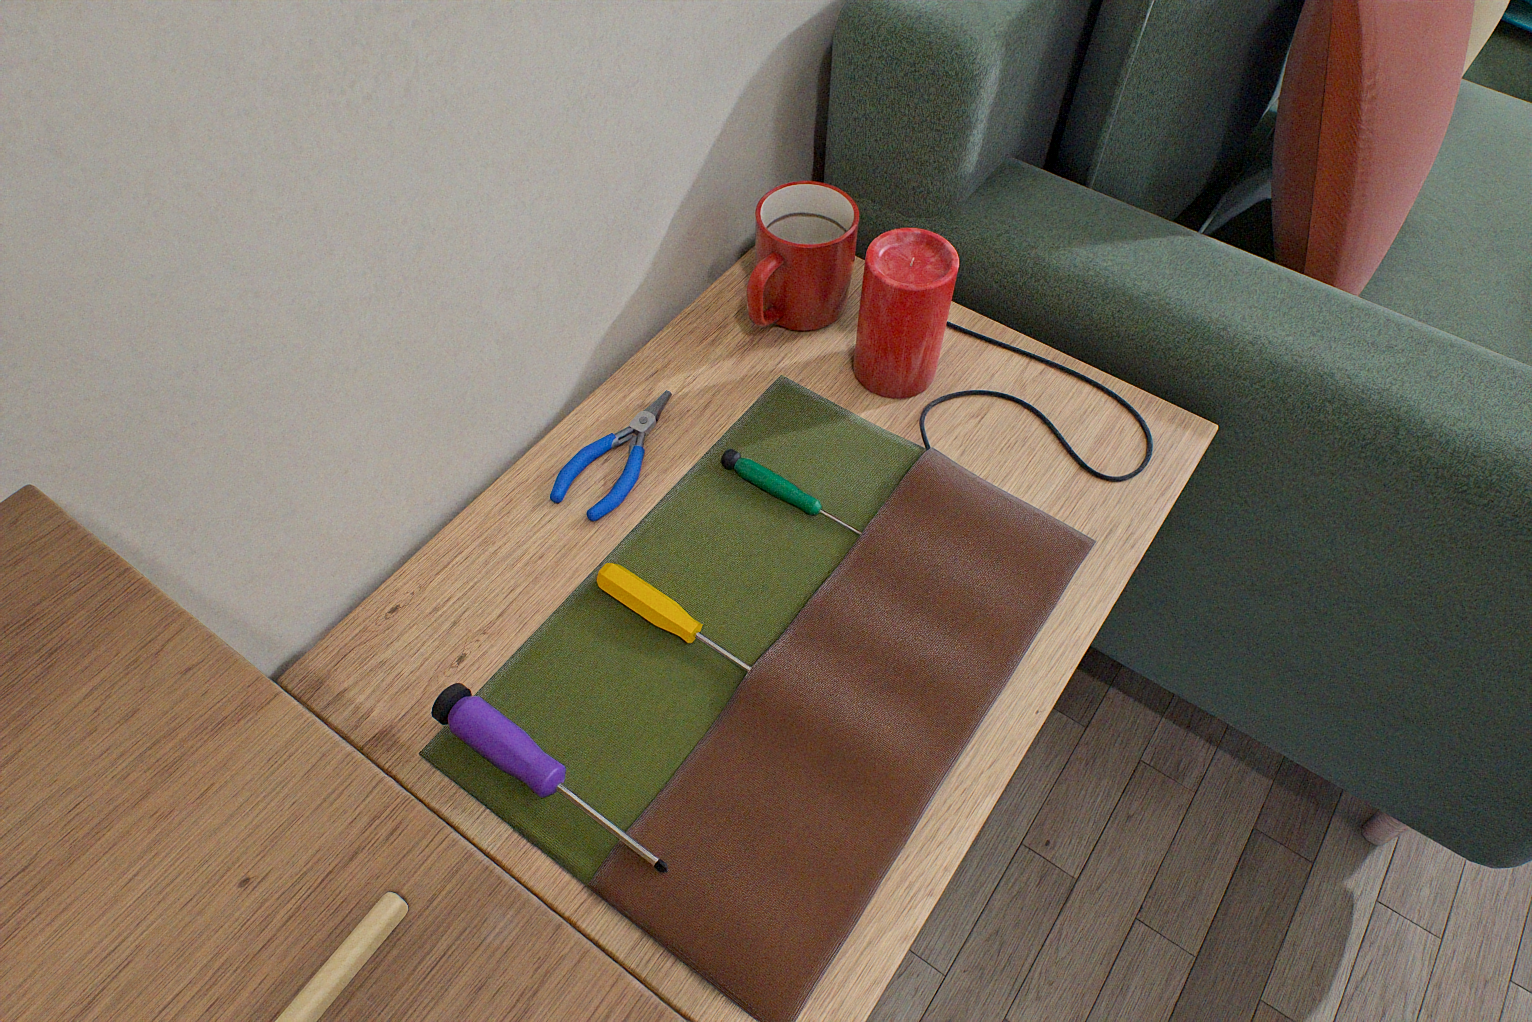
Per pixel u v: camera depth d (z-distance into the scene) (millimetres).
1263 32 880
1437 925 1113
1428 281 1074
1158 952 1094
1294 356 773
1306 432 776
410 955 340
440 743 636
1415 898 1129
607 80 670
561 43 619
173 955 340
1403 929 1110
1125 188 933
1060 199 877
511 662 669
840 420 793
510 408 758
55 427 471
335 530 664
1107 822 1177
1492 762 891
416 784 621
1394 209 899
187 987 334
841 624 678
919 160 834
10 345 436
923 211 872
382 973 337
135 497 525
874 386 803
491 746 610
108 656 404
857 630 675
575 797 602
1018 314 868
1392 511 778
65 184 423
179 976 336
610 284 787
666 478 760
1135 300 812
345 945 331
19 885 353
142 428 509
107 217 444
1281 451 802
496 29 572
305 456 610
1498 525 733
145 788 373
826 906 576
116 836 363
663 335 848
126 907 349
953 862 596
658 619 673
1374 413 748
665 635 682
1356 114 811
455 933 344
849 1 798
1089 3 893
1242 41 858
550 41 610
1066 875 1141
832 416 795
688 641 669
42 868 356
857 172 882
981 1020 1055
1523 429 728
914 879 590
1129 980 1078
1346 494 793
